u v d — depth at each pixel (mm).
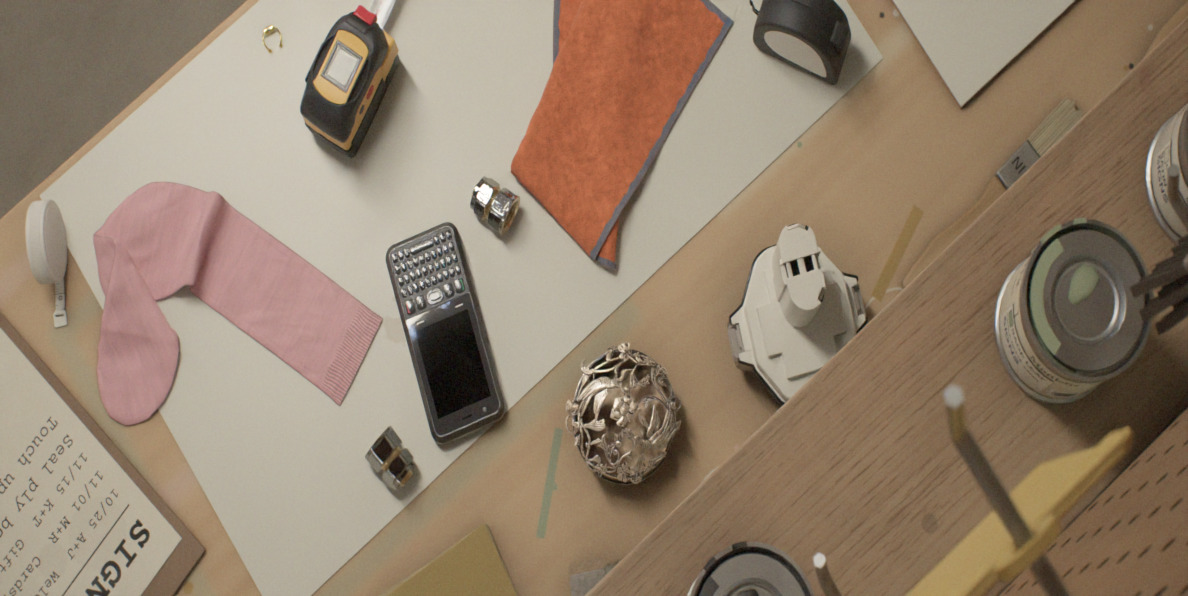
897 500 1010
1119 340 950
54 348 1333
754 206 1347
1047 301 953
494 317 1334
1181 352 1023
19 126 2127
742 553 937
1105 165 1041
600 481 1314
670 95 1359
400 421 1321
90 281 1340
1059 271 959
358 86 1296
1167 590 508
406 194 1350
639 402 1285
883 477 1012
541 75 1364
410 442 1319
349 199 1349
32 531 1306
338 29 1300
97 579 1300
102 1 2152
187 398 1325
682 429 1320
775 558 936
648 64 1361
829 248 1342
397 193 1350
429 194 1349
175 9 2149
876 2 1373
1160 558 558
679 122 1357
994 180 1340
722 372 1327
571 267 1340
